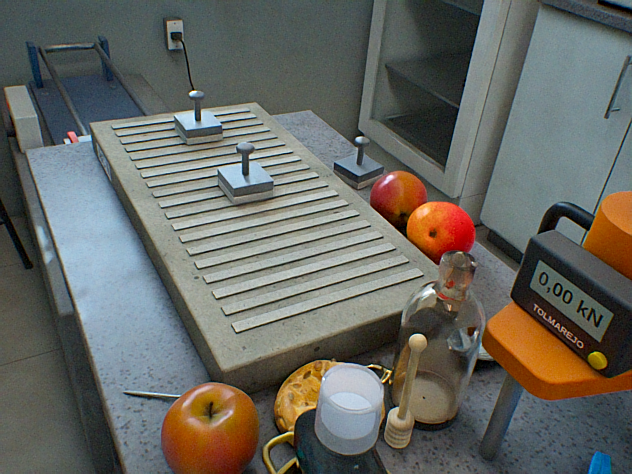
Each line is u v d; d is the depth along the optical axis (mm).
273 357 485
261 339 496
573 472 459
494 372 538
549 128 1801
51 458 1381
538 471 457
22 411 1482
